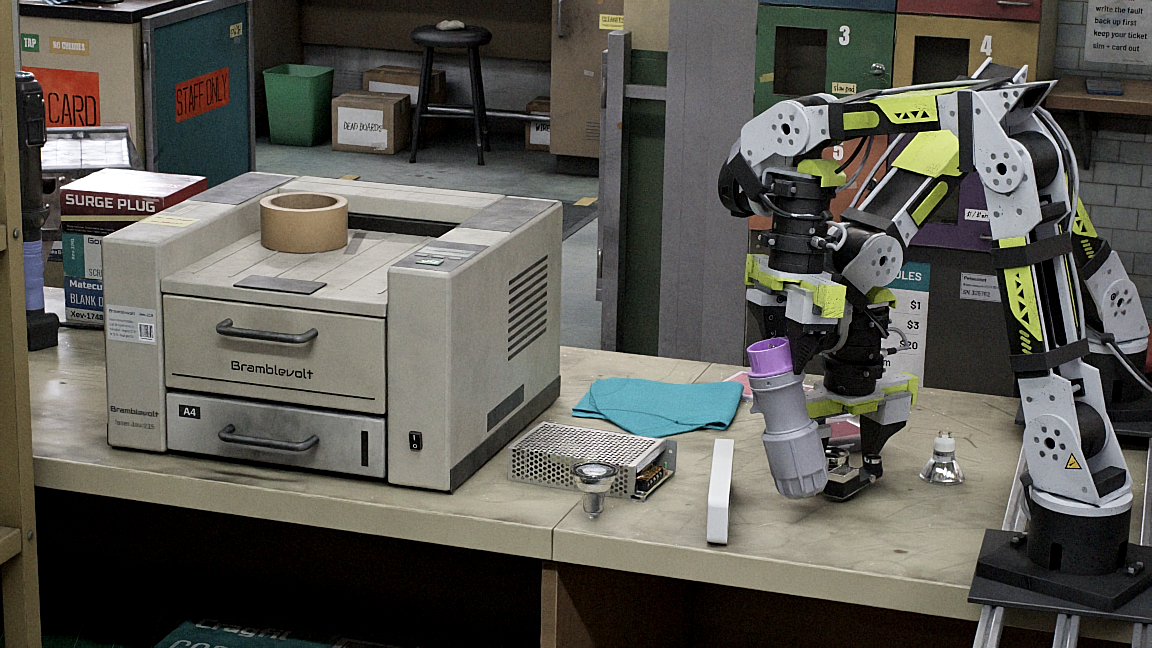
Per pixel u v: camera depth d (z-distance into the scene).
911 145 2.507
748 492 2.505
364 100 8.556
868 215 2.460
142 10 5.753
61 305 3.158
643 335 5.609
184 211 2.649
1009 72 2.507
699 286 5.341
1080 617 2.176
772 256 2.358
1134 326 2.694
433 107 8.724
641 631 2.771
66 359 2.920
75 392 2.792
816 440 2.385
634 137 5.487
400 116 8.599
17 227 2.453
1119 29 4.872
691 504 2.466
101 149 4.933
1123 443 2.688
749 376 2.380
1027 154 2.147
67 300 3.085
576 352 2.994
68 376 2.853
